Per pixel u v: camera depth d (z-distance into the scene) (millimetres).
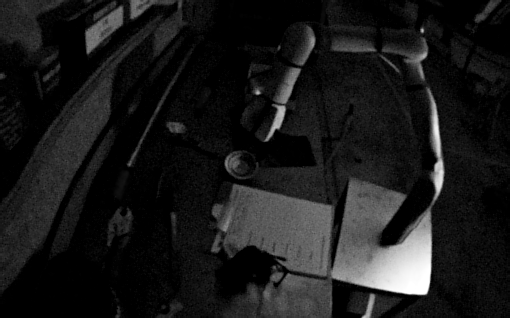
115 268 568
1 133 243
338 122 2649
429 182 714
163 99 1021
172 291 574
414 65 680
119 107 897
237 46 1277
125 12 566
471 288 1392
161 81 1181
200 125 990
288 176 859
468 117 3051
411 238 944
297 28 629
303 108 1126
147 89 1077
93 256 596
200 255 650
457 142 2733
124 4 551
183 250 654
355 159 2294
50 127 314
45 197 501
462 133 2919
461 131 2950
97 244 623
